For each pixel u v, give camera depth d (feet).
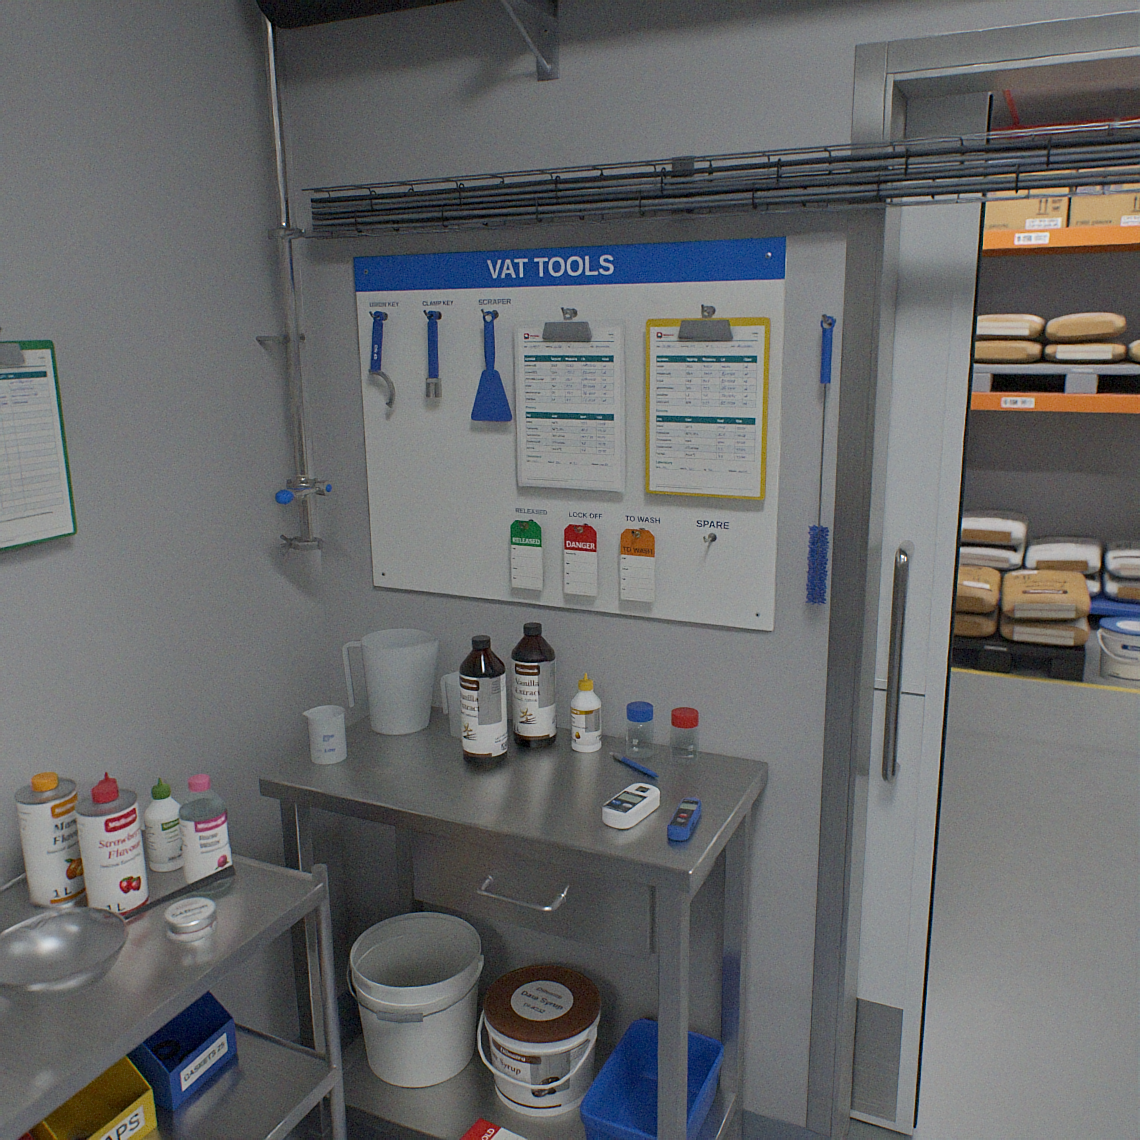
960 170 5.199
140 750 6.387
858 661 6.173
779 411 6.035
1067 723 14.774
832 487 6.036
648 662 6.798
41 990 4.654
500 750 6.559
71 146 5.592
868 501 5.946
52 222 5.530
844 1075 7.025
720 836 5.666
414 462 7.199
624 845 5.534
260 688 7.317
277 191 6.612
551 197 6.138
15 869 5.670
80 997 4.609
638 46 5.969
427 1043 6.911
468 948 7.475
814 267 5.815
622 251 6.231
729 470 6.145
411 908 7.830
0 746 5.523
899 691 6.467
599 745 6.757
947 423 6.222
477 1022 7.664
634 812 5.717
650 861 5.367
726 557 6.367
